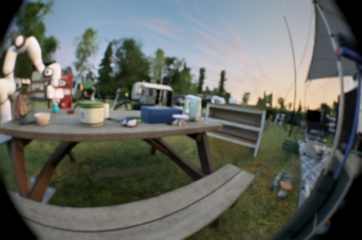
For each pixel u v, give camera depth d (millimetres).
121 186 870
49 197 314
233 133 2261
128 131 473
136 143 1929
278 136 3013
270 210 542
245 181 550
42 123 274
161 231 251
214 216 328
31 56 242
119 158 1345
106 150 1501
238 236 399
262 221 464
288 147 1789
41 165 559
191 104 849
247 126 1815
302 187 616
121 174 1057
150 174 1170
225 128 2393
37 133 209
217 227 523
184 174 1246
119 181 929
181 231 258
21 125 164
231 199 419
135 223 265
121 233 202
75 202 460
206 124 804
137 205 358
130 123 535
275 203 608
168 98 953
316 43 674
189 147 2086
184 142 2310
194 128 684
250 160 1574
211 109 2497
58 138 279
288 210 443
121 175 1034
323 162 862
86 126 430
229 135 2196
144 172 1189
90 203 541
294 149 1650
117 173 1055
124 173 1088
